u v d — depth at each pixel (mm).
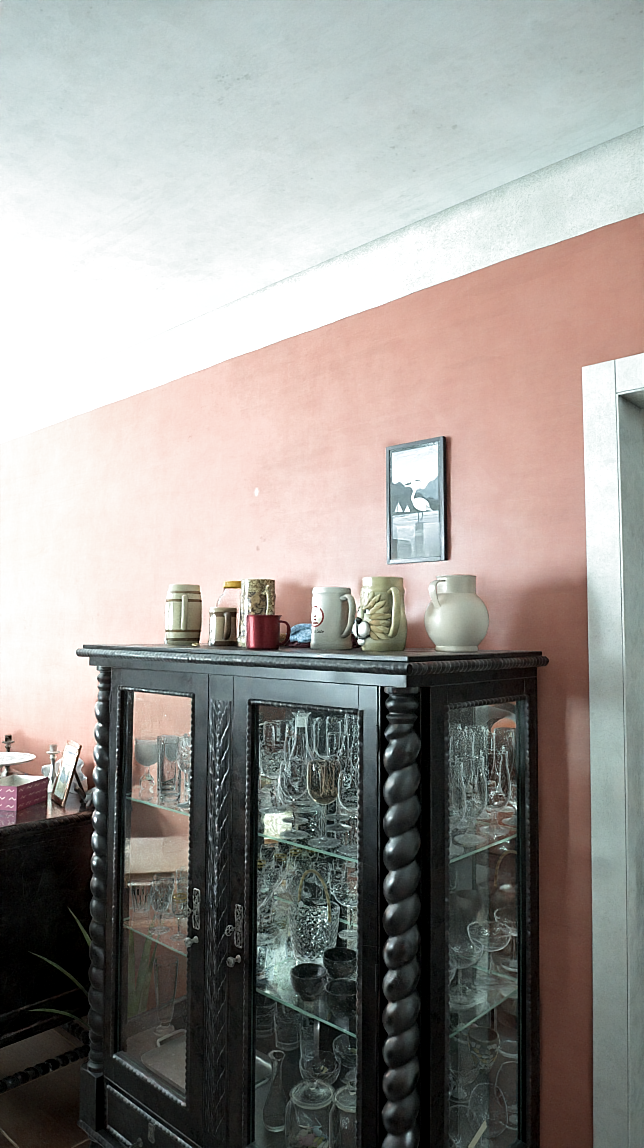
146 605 2904
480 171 1894
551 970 1726
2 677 3693
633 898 1630
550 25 1420
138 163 1868
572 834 1716
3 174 1910
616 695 1661
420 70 1546
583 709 1719
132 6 1382
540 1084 1723
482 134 1749
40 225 2160
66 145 1795
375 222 2142
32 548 3565
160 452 2907
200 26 1431
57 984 2520
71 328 2916
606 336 1738
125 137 1767
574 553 1758
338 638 1802
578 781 1715
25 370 3396
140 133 1752
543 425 1832
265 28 1436
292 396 2433
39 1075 2517
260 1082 1903
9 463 3794
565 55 1497
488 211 1975
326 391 2332
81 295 2624
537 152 1813
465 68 1538
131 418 3061
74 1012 2544
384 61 1522
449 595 1662
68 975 2437
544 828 1762
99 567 3151
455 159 1846
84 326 2897
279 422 2466
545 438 1827
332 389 2315
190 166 1881
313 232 2200
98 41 1468
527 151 1810
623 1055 1594
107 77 1568
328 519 2291
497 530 1899
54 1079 2634
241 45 1480
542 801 1771
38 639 3468
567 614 1760
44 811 2619
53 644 3371
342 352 2297
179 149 1813
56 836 2549
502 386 1916
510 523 1876
